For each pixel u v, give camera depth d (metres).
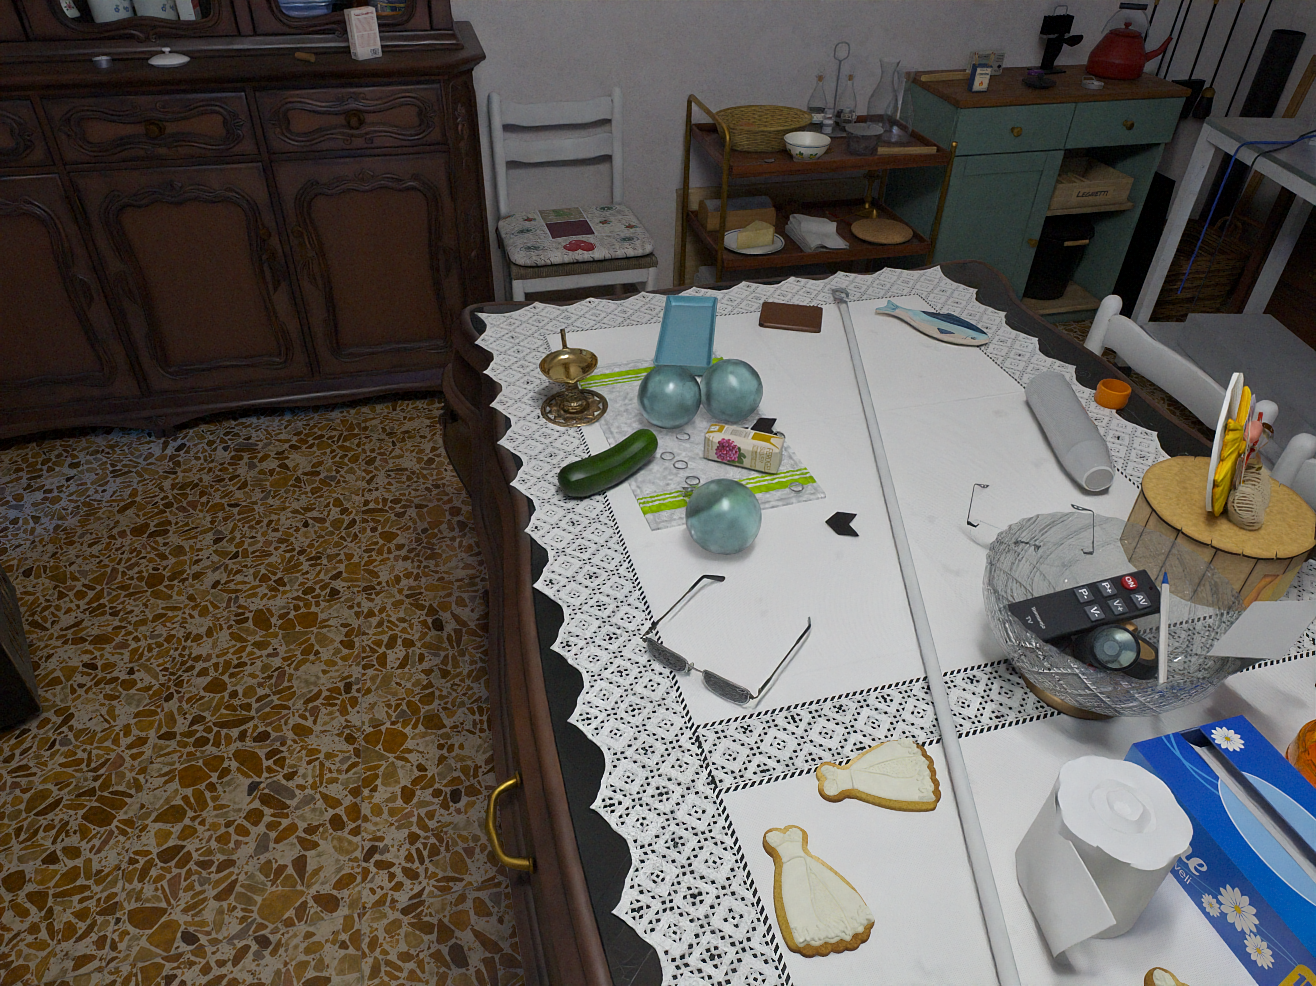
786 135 2.579
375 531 2.335
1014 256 3.081
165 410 2.550
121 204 2.213
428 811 1.701
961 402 1.375
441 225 2.439
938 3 2.871
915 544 1.110
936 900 0.751
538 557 1.078
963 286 1.703
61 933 1.506
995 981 0.701
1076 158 3.232
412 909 1.551
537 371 1.420
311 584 2.176
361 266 2.468
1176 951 0.722
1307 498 1.292
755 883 0.760
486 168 2.829
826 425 1.317
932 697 0.909
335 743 1.816
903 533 1.101
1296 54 3.150
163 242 2.305
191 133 2.168
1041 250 3.215
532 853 0.862
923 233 2.997
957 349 1.508
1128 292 3.294
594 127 2.836
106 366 2.441
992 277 1.742
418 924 1.531
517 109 2.670
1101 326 1.642
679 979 0.695
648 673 0.938
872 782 0.831
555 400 1.349
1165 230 2.719
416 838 1.656
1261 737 0.804
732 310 1.603
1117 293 3.352
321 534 2.321
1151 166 3.025
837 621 1.004
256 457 2.580
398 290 2.534
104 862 1.606
